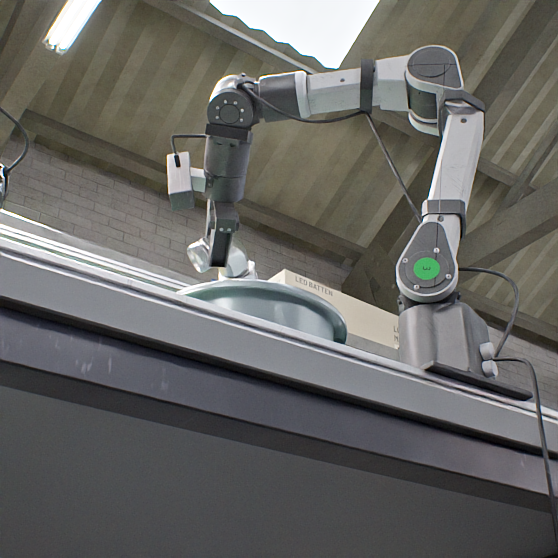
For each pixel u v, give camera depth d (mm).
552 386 7631
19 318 585
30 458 844
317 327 1176
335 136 6104
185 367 641
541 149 5302
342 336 1272
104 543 1122
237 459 837
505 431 787
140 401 617
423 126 1078
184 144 5814
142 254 5650
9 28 4799
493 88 5811
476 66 6078
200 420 646
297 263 6446
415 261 887
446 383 791
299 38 5638
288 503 959
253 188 6147
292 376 679
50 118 5467
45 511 1001
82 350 600
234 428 659
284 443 685
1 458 846
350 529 1048
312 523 1027
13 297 578
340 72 1075
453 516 996
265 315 1135
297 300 1165
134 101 5569
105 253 2536
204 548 1136
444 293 869
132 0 5223
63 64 5324
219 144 1101
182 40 5439
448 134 989
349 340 2965
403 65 1055
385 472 742
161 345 630
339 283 6616
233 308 1137
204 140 5870
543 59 6223
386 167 6370
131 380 611
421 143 6311
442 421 750
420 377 779
